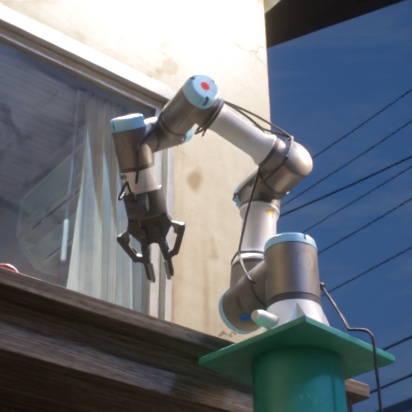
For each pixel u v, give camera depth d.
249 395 1.589
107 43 2.513
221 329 2.311
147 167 1.637
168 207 2.377
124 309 1.445
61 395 1.704
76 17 2.479
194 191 2.474
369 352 1.387
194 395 1.510
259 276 1.512
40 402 1.735
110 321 1.431
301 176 1.640
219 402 1.538
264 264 1.510
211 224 2.459
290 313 1.413
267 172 1.663
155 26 2.681
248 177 1.721
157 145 1.659
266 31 4.079
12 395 1.703
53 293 1.372
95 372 1.405
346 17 3.785
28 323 1.367
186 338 1.502
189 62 2.708
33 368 1.596
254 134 1.634
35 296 1.356
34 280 1.360
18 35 2.338
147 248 1.670
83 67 2.440
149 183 1.639
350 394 1.713
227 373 1.453
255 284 1.520
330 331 1.327
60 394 1.699
